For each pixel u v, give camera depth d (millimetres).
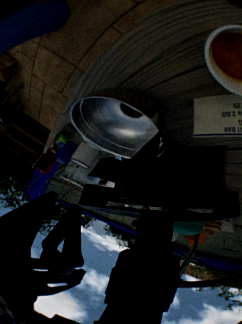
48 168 624
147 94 164
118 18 349
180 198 100
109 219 2162
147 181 122
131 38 83
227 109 107
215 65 60
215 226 315
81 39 561
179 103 158
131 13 292
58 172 1962
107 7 237
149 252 77
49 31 372
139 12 276
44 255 93
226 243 894
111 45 98
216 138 187
